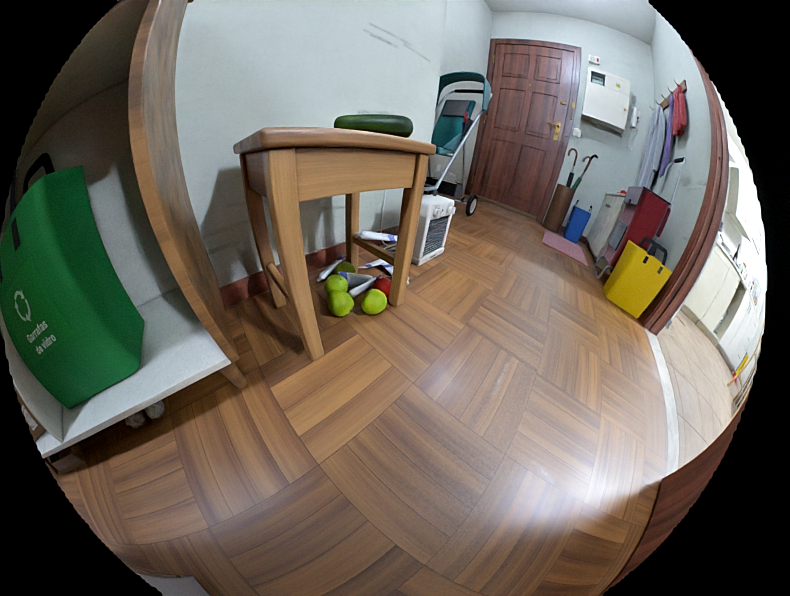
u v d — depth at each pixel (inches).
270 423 10.93
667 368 11.58
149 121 2.98
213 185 13.21
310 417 11.90
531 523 5.17
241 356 14.84
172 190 6.36
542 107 49.54
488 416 12.51
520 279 29.71
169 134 5.96
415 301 23.31
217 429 9.41
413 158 13.02
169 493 4.09
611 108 27.54
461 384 14.95
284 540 4.81
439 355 17.36
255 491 6.92
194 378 8.04
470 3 28.23
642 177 27.40
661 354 14.16
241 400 11.75
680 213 12.65
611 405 10.89
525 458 9.33
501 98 59.15
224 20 4.84
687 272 10.80
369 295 19.70
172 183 6.48
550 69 37.84
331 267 24.38
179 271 5.96
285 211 8.45
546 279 30.77
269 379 13.71
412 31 15.40
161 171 4.75
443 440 11.19
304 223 22.43
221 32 5.57
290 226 9.03
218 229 15.40
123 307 6.97
